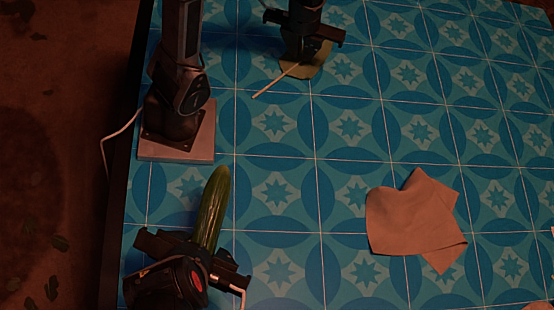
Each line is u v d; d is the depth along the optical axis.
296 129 1.011
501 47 1.232
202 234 0.747
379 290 0.862
